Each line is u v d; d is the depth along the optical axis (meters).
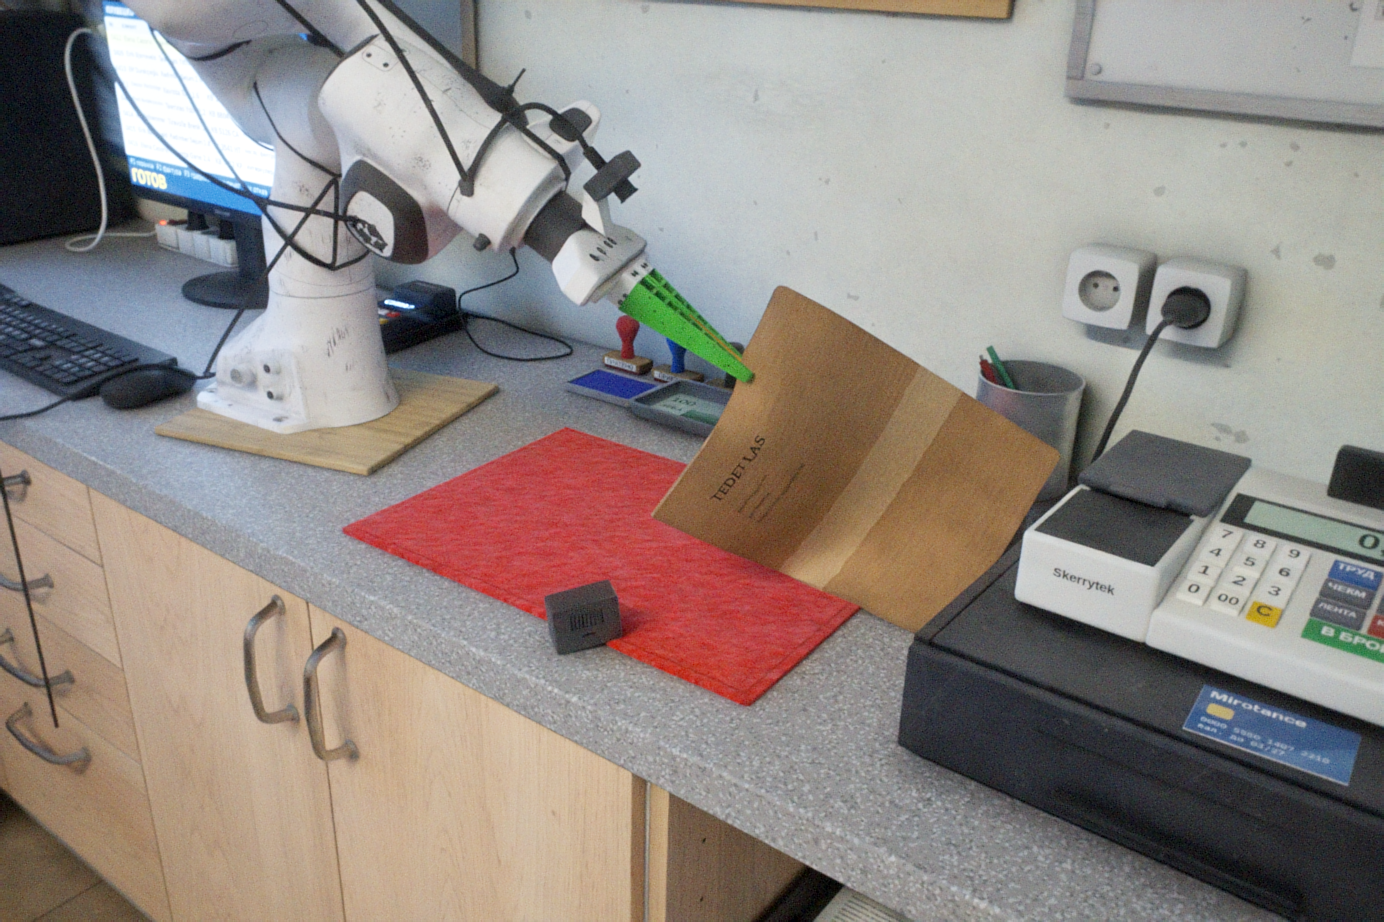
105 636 1.456
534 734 0.976
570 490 1.176
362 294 1.280
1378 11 0.948
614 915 0.986
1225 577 0.771
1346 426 1.070
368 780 1.168
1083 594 0.776
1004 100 1.168
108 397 1.338
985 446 1.006
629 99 1.447
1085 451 1.229
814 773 0.794
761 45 1.313
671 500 0.923
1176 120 1.078
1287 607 0.742
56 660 1.582
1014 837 0.741
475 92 0.887
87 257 1.957
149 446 1.261
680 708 0.857
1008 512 1.008
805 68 1.289
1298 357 1.077
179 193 1.784
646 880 0.978
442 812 1.102
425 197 0.900
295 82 1.130
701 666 0.898
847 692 0.880
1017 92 1.158
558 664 0.905
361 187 0.905
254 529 1.095
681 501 0.927
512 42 1.533
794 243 1.367
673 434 1.324
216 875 1.475
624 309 0.889
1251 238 1.070
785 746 0.819
